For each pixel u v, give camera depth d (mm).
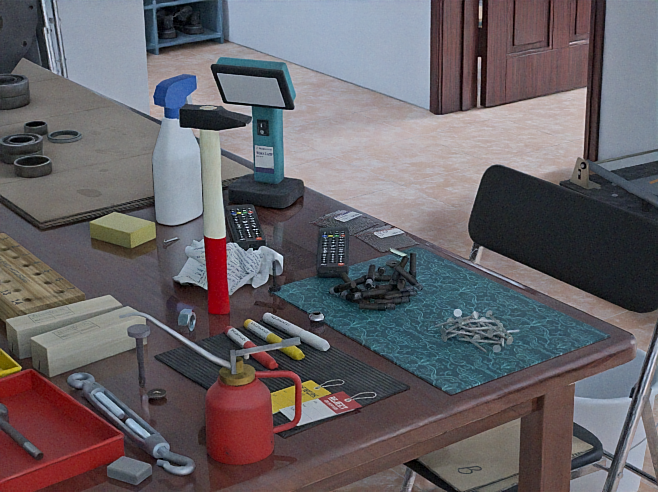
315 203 2622
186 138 2501
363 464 1949
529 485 2182
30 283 2188
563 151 5311
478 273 2307
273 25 6619
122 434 1771
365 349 2056
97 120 3088
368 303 2169
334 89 6142
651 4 4752
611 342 2065
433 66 5718
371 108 5868
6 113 3147
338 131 5582
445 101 5754
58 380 1980
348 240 2393
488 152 5313
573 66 6029
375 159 5257
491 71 5787
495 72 5800
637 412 2370
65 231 2509
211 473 1744
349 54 6188
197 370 1996
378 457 1836
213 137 2071
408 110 5833
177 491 1707
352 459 1808
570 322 2123
